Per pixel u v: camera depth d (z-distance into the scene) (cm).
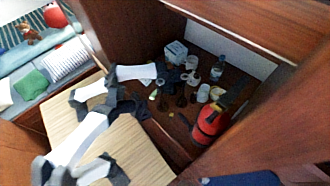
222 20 17.2
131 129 81.1
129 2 69.0
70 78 151.3
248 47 62.3
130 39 83.7
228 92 36.0
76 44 160.9
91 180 48.7
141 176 68.6
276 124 10.5
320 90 7.0
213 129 40.8
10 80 156.2
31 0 87.6
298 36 12.1
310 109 7.9
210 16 18.3
